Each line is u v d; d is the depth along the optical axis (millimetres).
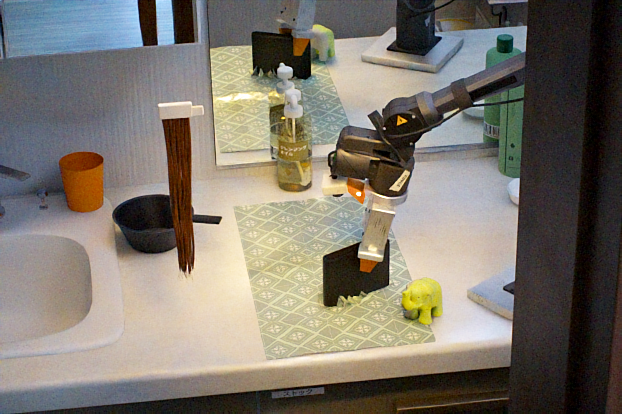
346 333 2470
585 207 821
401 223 2754
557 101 841
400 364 2438
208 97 2823
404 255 2665
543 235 894
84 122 2814
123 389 2393
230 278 2614
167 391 2406
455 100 2351
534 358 938
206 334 2477
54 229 2742
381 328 2477
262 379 2418
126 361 2420
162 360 2420
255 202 2826
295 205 2809
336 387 2483
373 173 2422
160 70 2785
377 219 2445
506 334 2461
